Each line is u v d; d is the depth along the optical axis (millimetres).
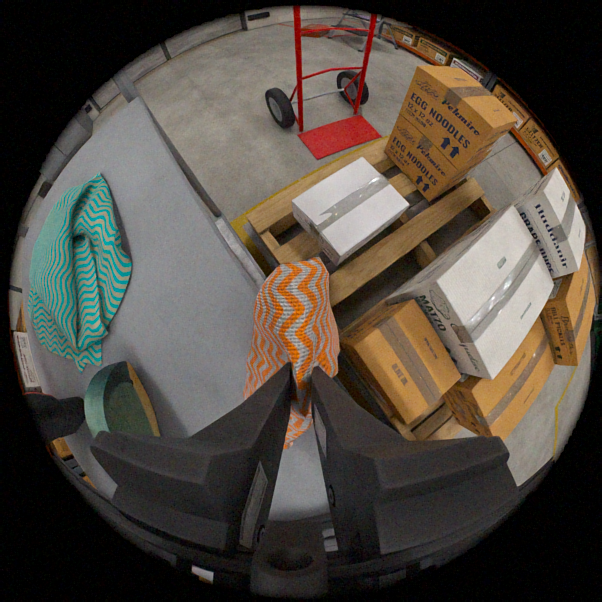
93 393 145
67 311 187
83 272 212
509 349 489
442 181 798
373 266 935
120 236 222
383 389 613
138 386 195
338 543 54
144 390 202
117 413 150
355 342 649
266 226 954
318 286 104
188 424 205
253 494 52
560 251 433
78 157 244
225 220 869
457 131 557
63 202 206
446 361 616
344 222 816
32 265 168
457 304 503
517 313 496
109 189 231
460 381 673
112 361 211
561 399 978
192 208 225
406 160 894
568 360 498
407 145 821
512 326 494
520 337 492
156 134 238
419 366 614
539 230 490
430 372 612
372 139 1145
